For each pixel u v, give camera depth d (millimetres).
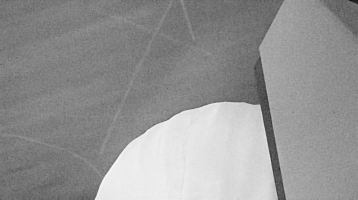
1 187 92
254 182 55
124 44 85
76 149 89
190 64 84
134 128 87
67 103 88
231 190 55
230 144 58
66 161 90
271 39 57
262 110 54
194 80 85
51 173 90
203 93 85
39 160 90
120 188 59
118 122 87
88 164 89
